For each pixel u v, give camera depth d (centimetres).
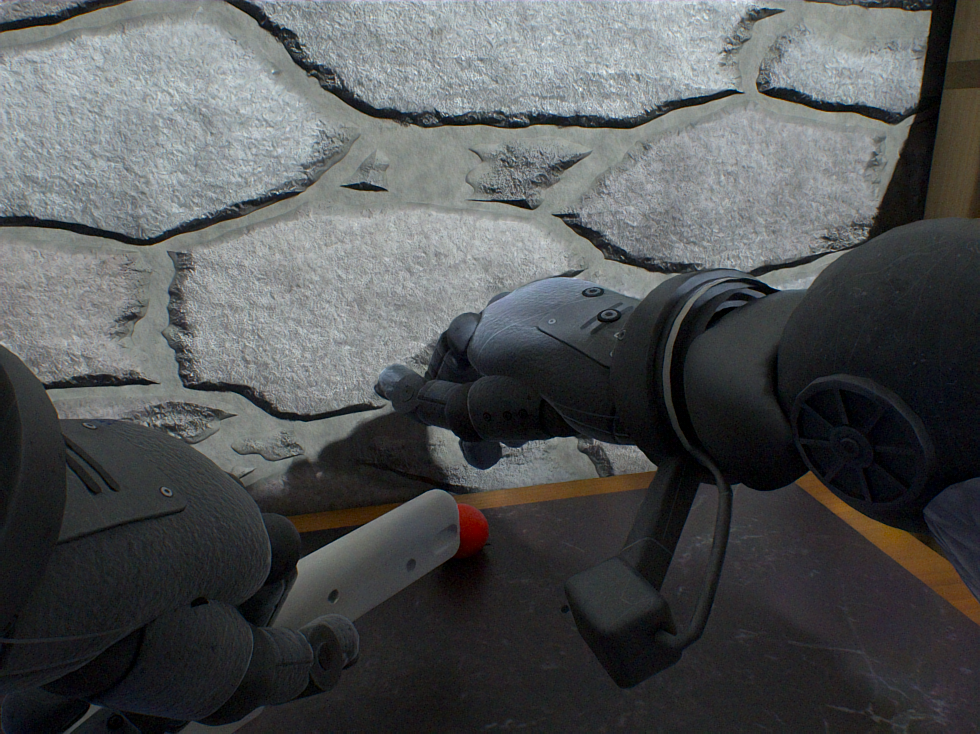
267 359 44.8
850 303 15.6
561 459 50.9
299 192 42.4
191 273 42.5
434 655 34.4
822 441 16.0
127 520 14.7
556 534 44.0
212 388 44.7
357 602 30.6
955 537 14.6
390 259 44.6
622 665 16.9
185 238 41.9
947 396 14.0
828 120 47.7
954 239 15.1
